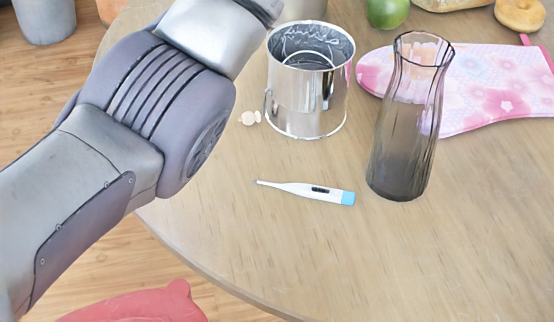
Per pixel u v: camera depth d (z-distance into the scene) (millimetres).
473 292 696
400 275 712
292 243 740
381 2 1004
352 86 945
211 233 746
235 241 739
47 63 2227
